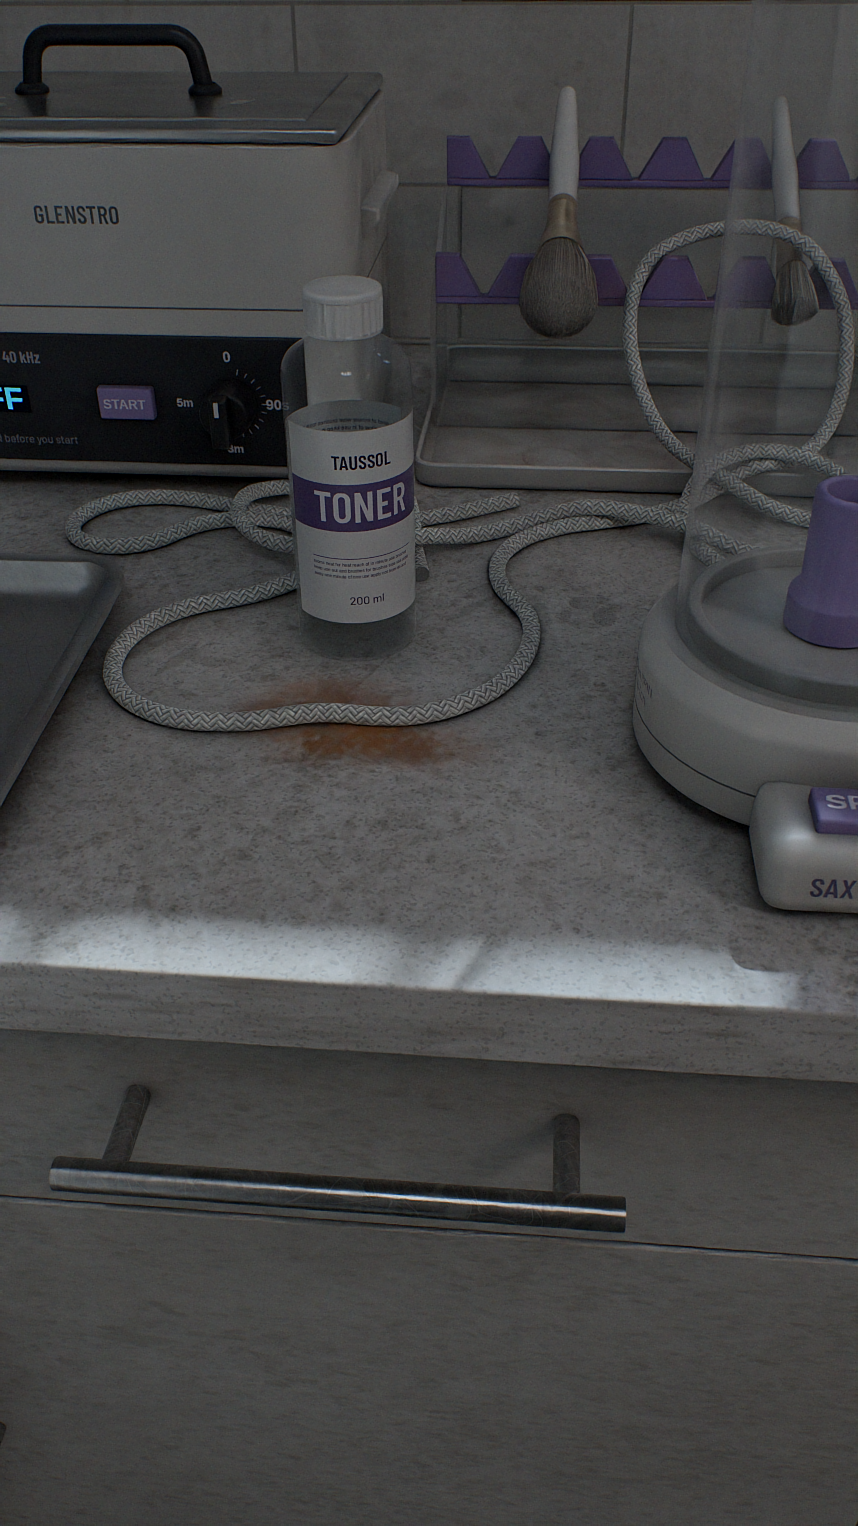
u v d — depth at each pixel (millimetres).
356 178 618
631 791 468
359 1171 506
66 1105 499
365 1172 506
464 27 774
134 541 623
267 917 415
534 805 462
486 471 677
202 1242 542
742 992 386
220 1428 629
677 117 791
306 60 792
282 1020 403
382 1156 499
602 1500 635
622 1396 580
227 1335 581
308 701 518
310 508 509
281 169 588
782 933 407
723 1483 615
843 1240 503
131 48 797
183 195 598
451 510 648
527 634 545
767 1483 612
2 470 712
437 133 808
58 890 427
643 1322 546
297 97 639
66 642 551
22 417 666
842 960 397
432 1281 543
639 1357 561
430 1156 497
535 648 539
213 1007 402
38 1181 529
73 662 506
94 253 617
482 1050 402
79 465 680
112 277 622
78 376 651
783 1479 608
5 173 600
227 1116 494
